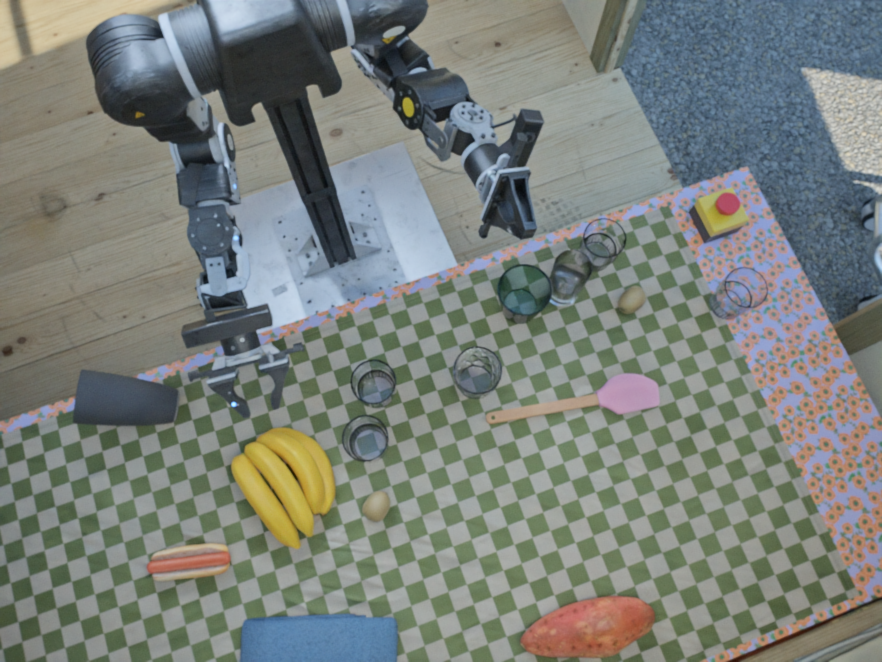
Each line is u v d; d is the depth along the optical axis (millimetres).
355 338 1248
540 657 1107
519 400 1217
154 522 1164
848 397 1218
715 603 1128
